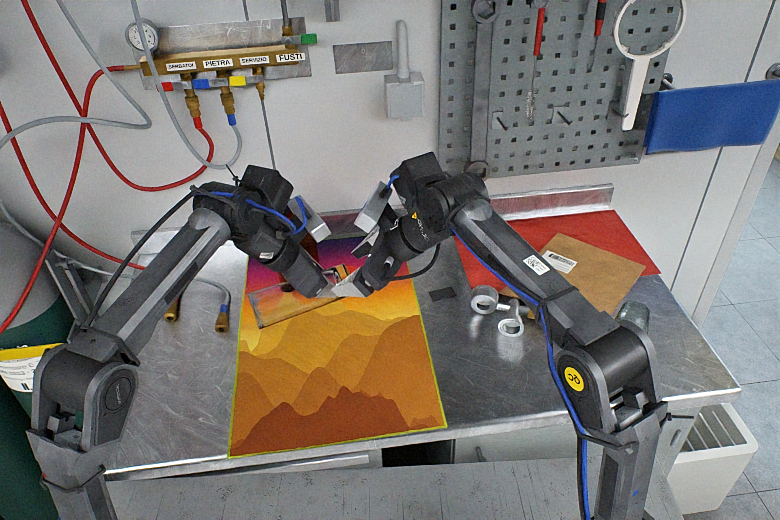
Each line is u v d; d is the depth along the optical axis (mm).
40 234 1395
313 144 1339
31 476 1641
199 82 1158
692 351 1148
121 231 1418
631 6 1213
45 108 1212
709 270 1758
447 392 1093
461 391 1093
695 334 1182
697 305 1845
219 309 1285
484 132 1305
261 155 1339
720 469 1659
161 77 1198
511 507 914
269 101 1263
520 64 1261
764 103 1323
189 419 1066
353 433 1031
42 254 1228
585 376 586
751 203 1609
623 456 608
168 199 1380
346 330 1222
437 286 1318
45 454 601
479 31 1173
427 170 807
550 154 1411
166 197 1376
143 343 658
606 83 1314
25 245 1250
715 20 1275
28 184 1312
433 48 1236
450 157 1382
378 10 1174
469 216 718
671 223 1623
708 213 1617
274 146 1329
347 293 881
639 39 1259
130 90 1211
